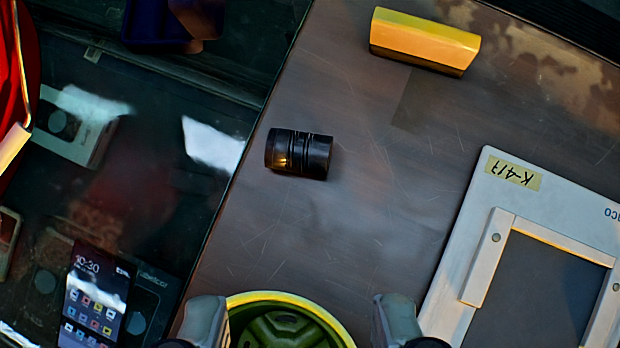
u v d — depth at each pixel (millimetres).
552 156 333
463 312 312
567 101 337
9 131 290
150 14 343
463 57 311
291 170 326
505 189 321
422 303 325
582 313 305
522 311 308
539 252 313
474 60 346
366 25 354
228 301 248
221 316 167
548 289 309
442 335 311
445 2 353
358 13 356
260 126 348
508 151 335
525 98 340
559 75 340
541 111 337
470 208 321
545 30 346
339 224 336
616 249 310
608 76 338
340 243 334
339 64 351
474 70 345
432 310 314
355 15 355
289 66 353
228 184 344
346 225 335
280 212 339
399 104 344
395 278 328
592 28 1279
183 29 340
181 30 340
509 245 315
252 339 326
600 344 293
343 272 331
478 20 350
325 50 353
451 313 313
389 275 329
